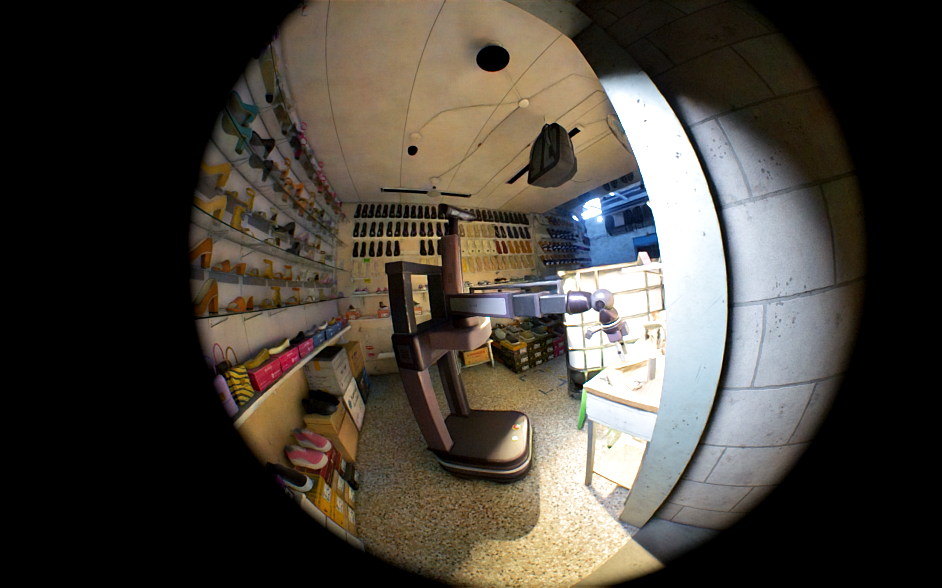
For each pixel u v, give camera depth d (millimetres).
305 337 618
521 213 3478
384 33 297
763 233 183
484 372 2069
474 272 2664
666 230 309
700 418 190
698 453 183
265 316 311
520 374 1981
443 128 1177
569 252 3741
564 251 3674
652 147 310
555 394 1489
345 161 1093
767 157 143
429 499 316
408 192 1976
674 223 294
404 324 656
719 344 207
